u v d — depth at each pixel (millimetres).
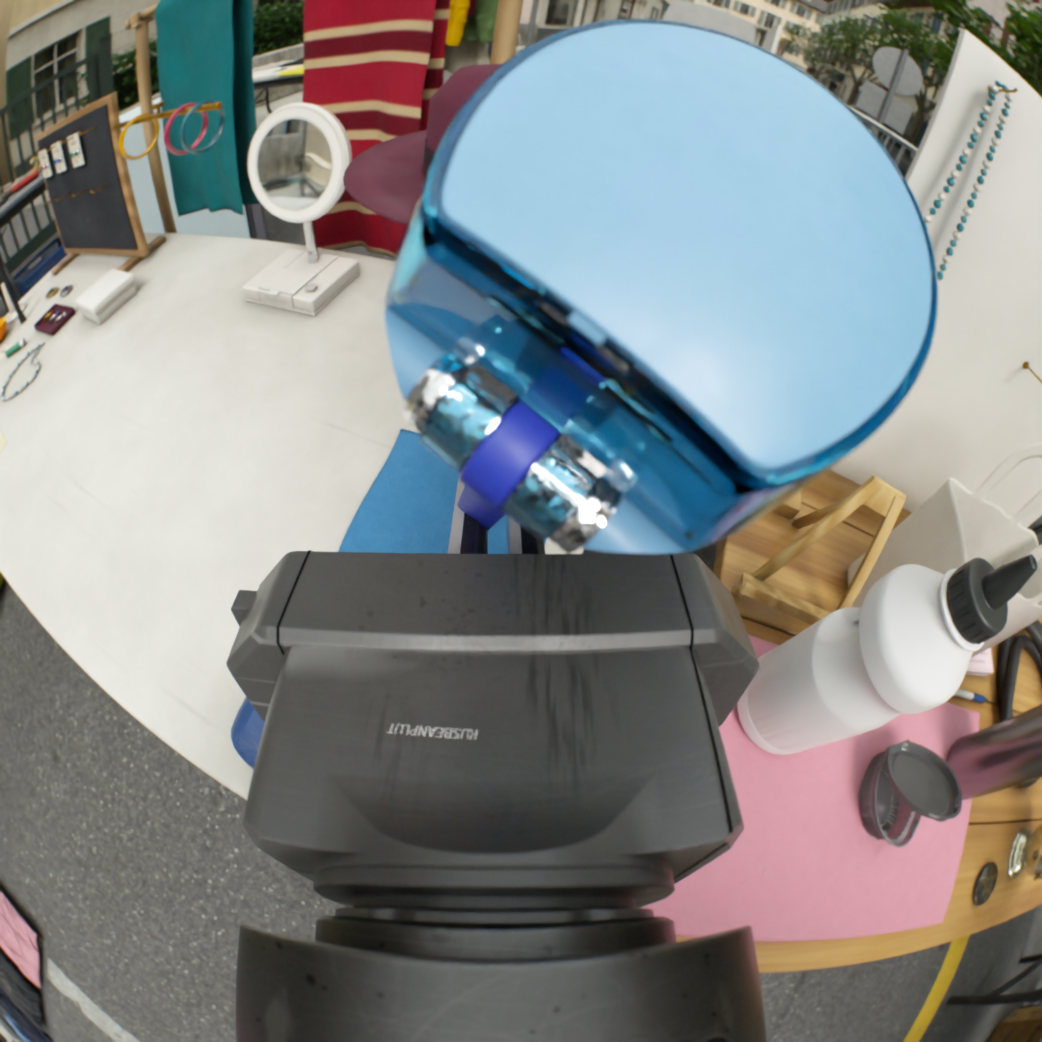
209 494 388
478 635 89
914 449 404
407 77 403
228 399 445
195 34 322
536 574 102
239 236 1431
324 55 380
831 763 327
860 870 274
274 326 508
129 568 339
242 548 368
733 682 102
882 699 205
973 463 375
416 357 57
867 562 332
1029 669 393
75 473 374
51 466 372
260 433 428
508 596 97
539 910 52
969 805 298
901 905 248
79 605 310
